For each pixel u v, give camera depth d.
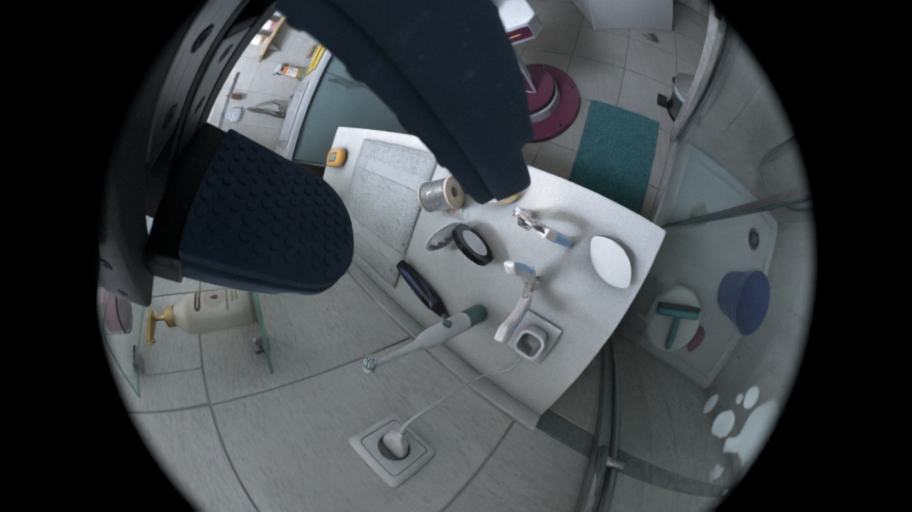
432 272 0.435
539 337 0.284
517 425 0.302
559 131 0.966
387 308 0.467
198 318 0.141
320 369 0.274
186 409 0.076
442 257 0.419
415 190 0.441
